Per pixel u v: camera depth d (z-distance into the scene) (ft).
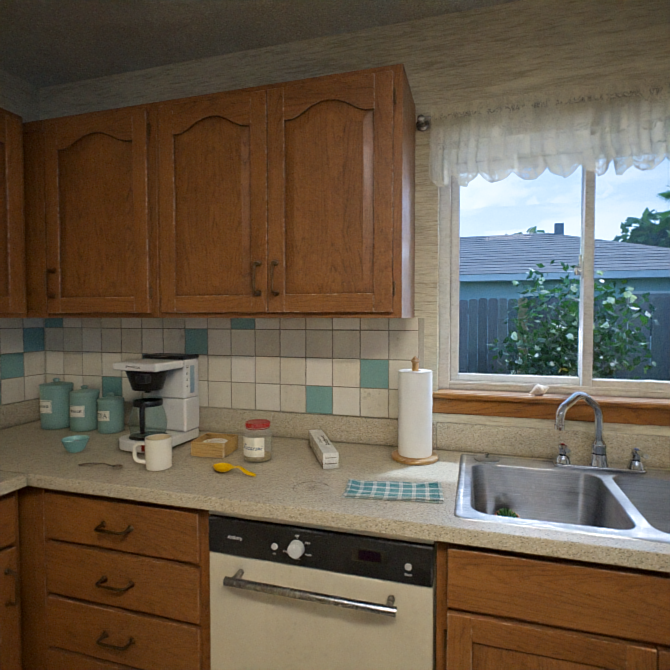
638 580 3.229
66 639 4.720
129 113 5.386
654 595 3.204
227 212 5.072
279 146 4.867
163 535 4.342
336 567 3.852
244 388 6.240
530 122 4.964
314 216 4.788
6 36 5.787
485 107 5.102
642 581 3.223
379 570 3.748
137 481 4.450
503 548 3.384
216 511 4.185
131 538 4.448
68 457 5.209
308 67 5.861
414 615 3.691
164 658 4.384
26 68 6.533
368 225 4.643
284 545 3.981
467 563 3.558
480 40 5.268
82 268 5.659
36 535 4.879
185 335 6.477
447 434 5.448
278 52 5.970
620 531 3.394
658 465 4.840
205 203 5.146
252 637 4.114
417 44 5.469
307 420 5.945
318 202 4.771
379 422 5.676
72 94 6.924
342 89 4.655
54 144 5.712
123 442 5.394
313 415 5.920
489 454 5.065
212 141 5.096
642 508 4.521
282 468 4.829
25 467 4.865
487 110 5.095
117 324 6.800
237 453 5.358
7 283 5.555
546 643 3.412
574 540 3.274
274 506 3.899
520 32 5.147
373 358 5.720
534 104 4.952
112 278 5.537
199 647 4.282
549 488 4.761
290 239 4.885
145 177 5.351
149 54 6.185
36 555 4.888
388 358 5.677
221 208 5.091
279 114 4.855
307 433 5.951
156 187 5.392
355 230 4.669
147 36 5.788
